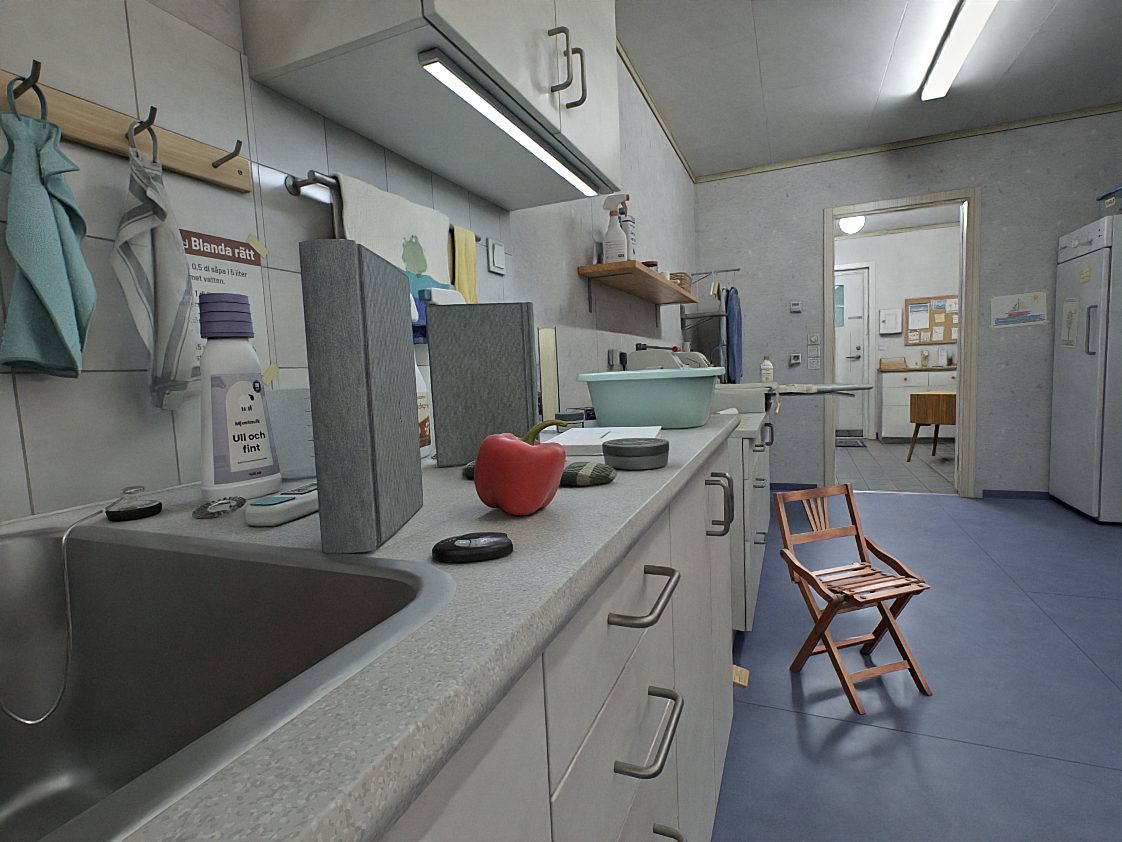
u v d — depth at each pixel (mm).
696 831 912
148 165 680
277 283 848
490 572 356
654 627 654
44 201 539
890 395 6403
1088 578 2461
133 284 664
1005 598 2302
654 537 658
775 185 4188
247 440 614
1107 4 2410
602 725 479
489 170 1222
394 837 232
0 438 552
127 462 656
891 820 1232
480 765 295
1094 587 2367
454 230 1167
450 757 222
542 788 366
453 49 761
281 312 855
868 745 1473
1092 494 3173
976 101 3289
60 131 555
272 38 784
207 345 599
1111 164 3450
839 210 4033
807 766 1407
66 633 509
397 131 1007
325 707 217
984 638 1991
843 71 2870
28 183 530
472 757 288
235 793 174
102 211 635
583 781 435
